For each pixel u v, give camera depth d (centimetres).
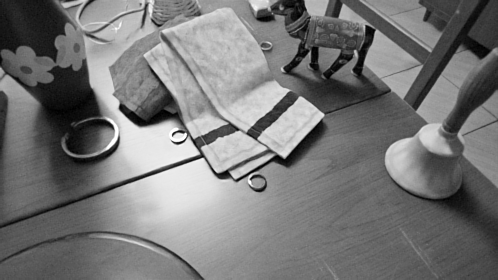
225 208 35.6
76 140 41.9
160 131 42.6
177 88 41.3
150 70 43.7
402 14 198.9
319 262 31.9
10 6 33.5
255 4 58.2
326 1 209.6
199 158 40.4
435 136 33.7
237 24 45.0
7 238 33.8
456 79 161.5
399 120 43.2
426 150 34.0
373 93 46.5
